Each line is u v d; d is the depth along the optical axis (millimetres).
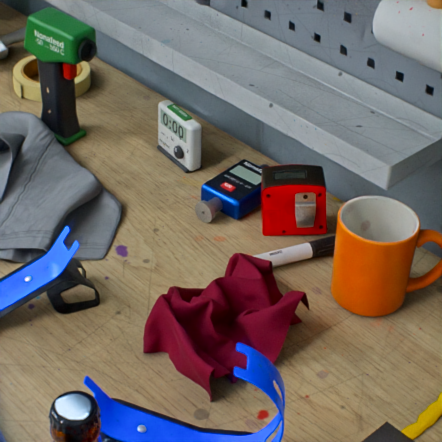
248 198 1082
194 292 943
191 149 1140
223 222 1084
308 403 869
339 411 863
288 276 1012
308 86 1067
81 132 1212
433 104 975
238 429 841
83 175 1097
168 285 993
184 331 868
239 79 1074
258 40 1125
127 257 1027
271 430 788
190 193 1127
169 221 1081
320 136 953
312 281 1007
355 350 926
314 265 1028
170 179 1149
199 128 1129
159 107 1168
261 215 1081
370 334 945
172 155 1181
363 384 891
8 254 1008
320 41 1057
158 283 995
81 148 1196
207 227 1075
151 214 1091
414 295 995
